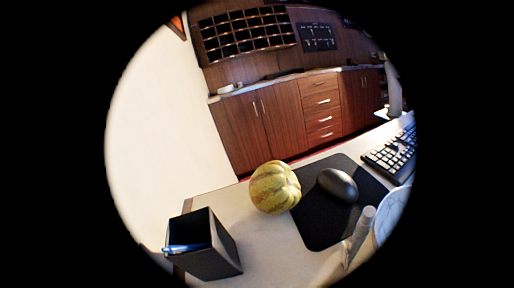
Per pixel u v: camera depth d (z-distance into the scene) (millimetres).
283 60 1632
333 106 1527
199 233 206
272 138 1522
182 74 692
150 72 338
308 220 232
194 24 1235
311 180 315
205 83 1500
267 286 149
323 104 1494
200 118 867
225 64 1524
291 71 1583
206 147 807
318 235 201
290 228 231
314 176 323
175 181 358
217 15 1090
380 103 1665
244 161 1555
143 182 226
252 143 1497
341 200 230
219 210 308
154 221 212
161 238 207
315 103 1471
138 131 252
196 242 212
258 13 1165
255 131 1456
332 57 1715
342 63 1773
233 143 1455
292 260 179
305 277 148
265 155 1580
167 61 492
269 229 240
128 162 198
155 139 318
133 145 225
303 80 1353
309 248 186
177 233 182
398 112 593
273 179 222
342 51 1698
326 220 220
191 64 983
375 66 1418
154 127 326
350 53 1727
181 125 527
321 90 1428
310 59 1682
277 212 228
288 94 1380
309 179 320
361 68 1398
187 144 536
